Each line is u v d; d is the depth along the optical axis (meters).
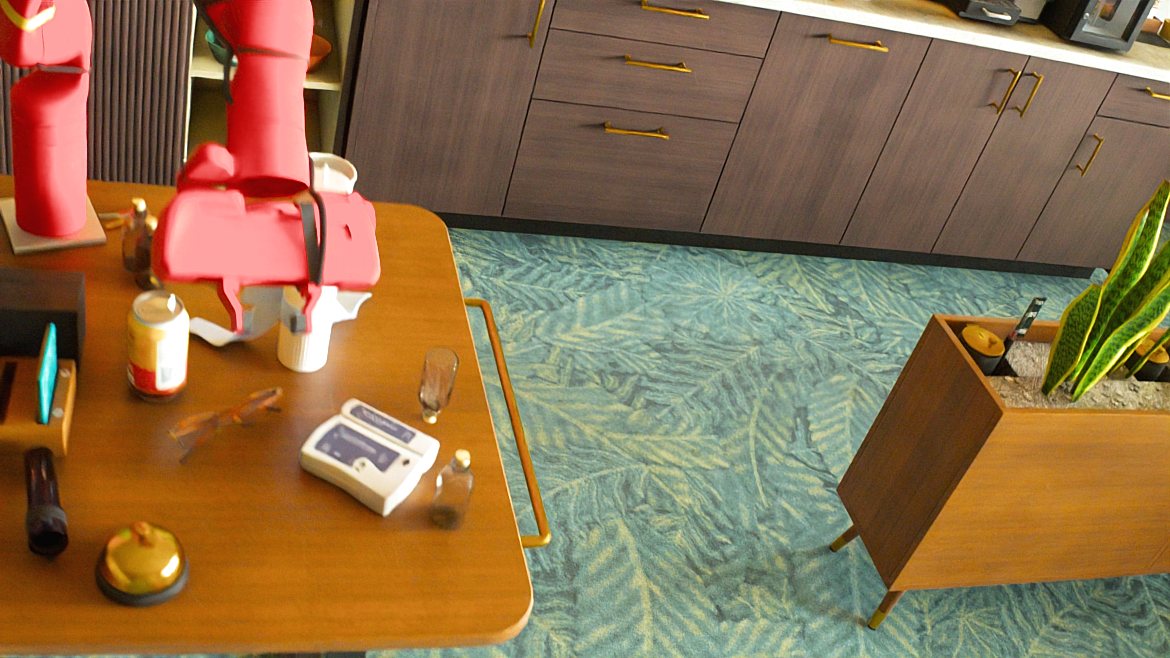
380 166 3.062
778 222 3.507
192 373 1.322
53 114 1.333
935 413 2.225
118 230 1.503
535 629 2.253
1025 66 3.327
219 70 2.824
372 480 1.220
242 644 1.054
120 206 1.546
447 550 1.206
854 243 3.636
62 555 1.074
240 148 0.974
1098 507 2.325
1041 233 3.802
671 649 2.295
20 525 1.089
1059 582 2.740
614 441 2.765
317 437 1.250
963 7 3.217
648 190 3.316
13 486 1.124
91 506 1.131
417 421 1.354
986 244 3.775
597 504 2.578
